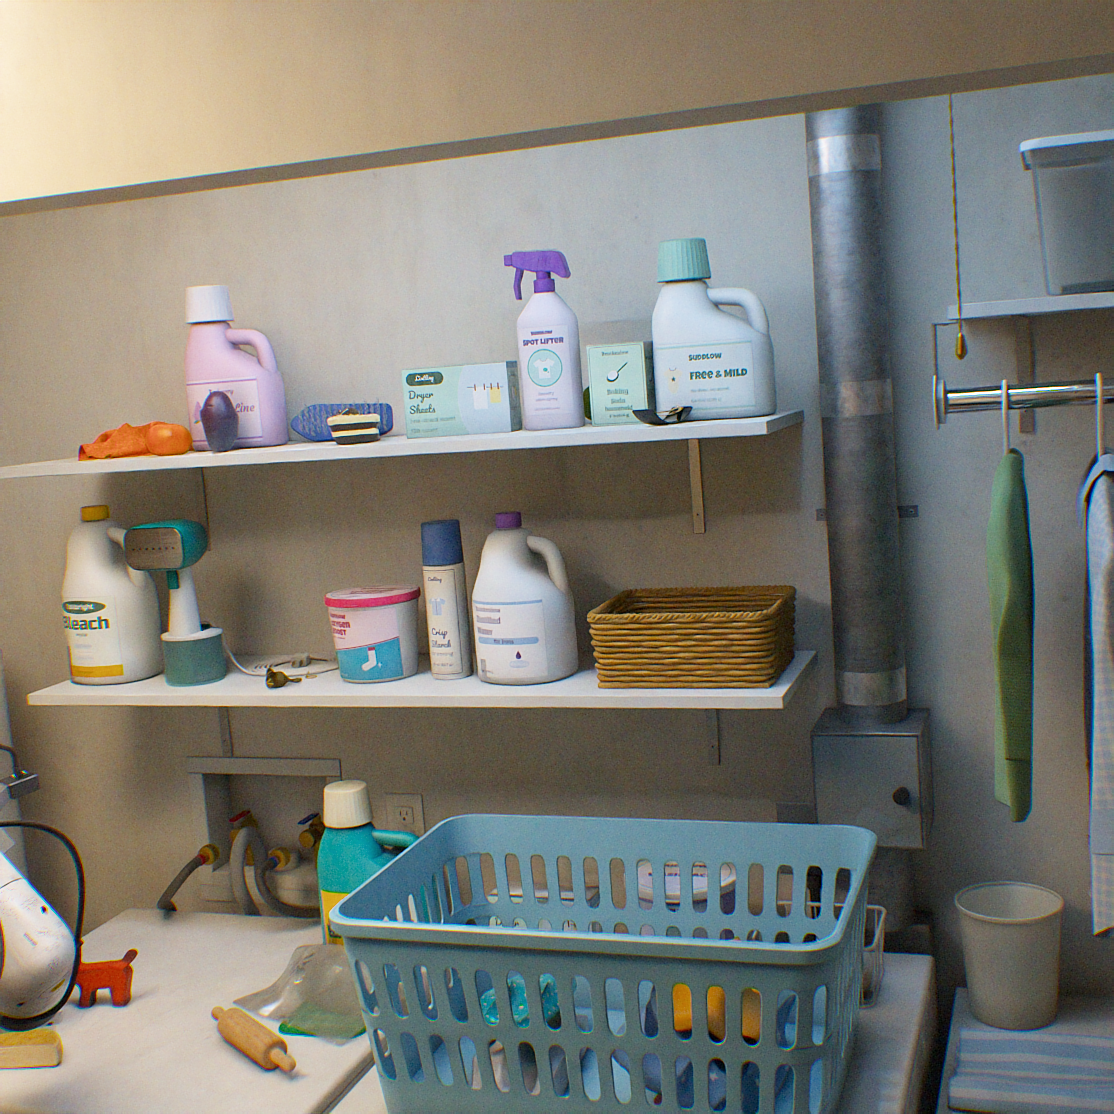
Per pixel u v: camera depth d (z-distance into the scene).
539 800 2.451
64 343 2.631
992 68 1.233
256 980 2.260
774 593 2.224
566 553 2.375
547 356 2.153
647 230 2.259
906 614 2.211
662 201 2.245
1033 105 2.057
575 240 2.298
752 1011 1.759
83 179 1.533
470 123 1.388
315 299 2.458
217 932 2.473
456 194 2.352
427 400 2.217
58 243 2.606
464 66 1.382
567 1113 1.709
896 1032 1.929
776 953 1.565
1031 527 2.136
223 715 2.624
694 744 2.349
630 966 1.633
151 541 2.299
